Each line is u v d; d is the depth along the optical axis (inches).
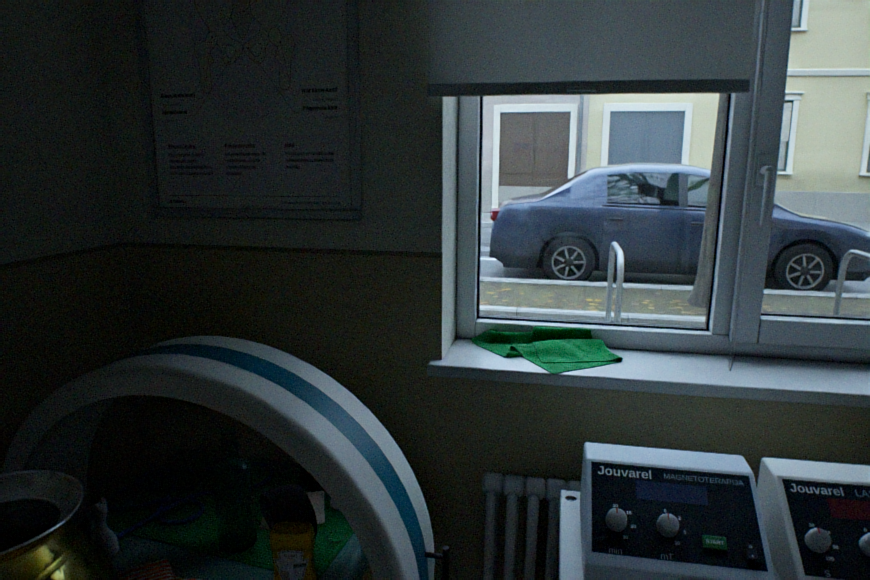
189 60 51.98
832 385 46.52
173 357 39.45
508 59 45.79
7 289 45.30
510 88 45.90
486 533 49.89
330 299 54.03
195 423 60.14
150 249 57.06
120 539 44.09
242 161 52.87
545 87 45.33
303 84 50.23
